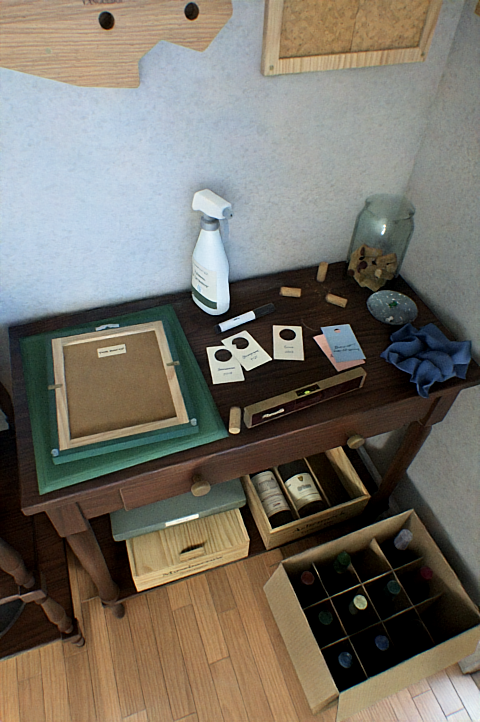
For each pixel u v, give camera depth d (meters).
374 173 1.017
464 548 1.174
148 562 1.166
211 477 0.884
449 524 1.210
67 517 0.830
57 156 0.783
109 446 0.779
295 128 0.886
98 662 1.262
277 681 1.250
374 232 1.140
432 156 0.976
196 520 1.237
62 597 1.234
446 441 1.145
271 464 0.927
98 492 0.765
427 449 1.226
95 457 0.785
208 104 0.804
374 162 0.997
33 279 0.929
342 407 0.874
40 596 0.940
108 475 0.770
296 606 1.073
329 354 0.955
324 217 1.057
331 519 1.306
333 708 1.217
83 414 0.824
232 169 0.903
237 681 1.251
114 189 0.855
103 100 0.747
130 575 1.241
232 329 0.990
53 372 0.870
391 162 1.012
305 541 1.488
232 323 0.981
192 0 0.664
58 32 0.640
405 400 0.892
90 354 0.911
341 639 1.098
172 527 1.223
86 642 1.295
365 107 0.902
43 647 1.279
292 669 1.268
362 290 1.084
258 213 0.992
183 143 0.837
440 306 1.056
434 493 1.241
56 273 0.936
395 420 0.970
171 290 1.061
